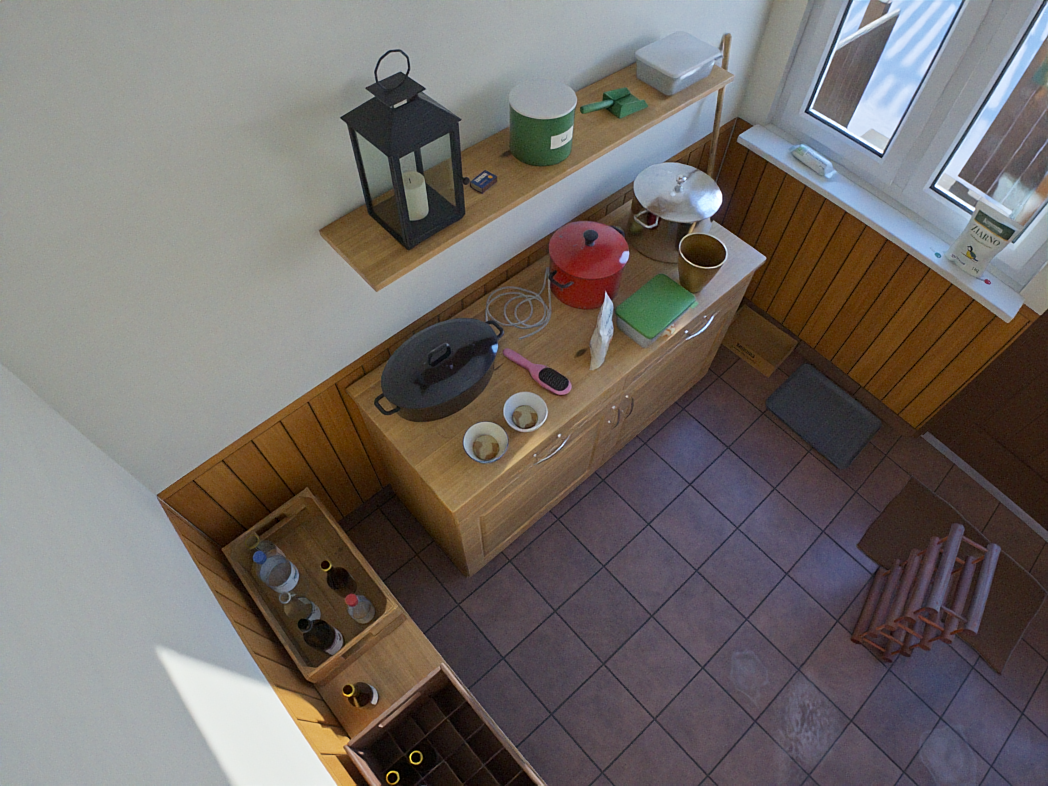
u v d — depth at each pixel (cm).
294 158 116.4
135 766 57.3
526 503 205.8
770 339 285.6
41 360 105.6
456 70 128.6
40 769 43.4
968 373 217.0
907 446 256.1
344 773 130.5
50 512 81.4
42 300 98.6
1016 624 213.7
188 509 164.6
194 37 88.5
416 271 165.7
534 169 142.1
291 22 97.5
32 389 107.8
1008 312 180.7
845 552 232.1
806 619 219.0
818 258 243.7
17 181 83.7
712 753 196.1
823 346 268.2
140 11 80.6
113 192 95.8
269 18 94.5
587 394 176.8
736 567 229.9
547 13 134.3
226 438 156.7
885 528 235.9
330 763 126.4
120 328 113.7
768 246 260.7
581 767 194.7
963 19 155.1
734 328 288.9
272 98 104.7
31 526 72.6
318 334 155.4
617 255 182.6
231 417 152.9
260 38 95.8
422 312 180.1
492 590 226.1
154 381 128.1
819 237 237.5
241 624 144.1
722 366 277.9
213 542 181.9
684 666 211.4
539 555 233.0
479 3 120.4
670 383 232.7
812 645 214.1
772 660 211.7
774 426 261.7
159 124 93.9
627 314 181.9
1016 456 228.7
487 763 157.3
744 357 278.4
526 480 189.1
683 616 220.6
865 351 251.6
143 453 139.2
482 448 164.4
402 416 170.0
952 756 191.6
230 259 121.7
